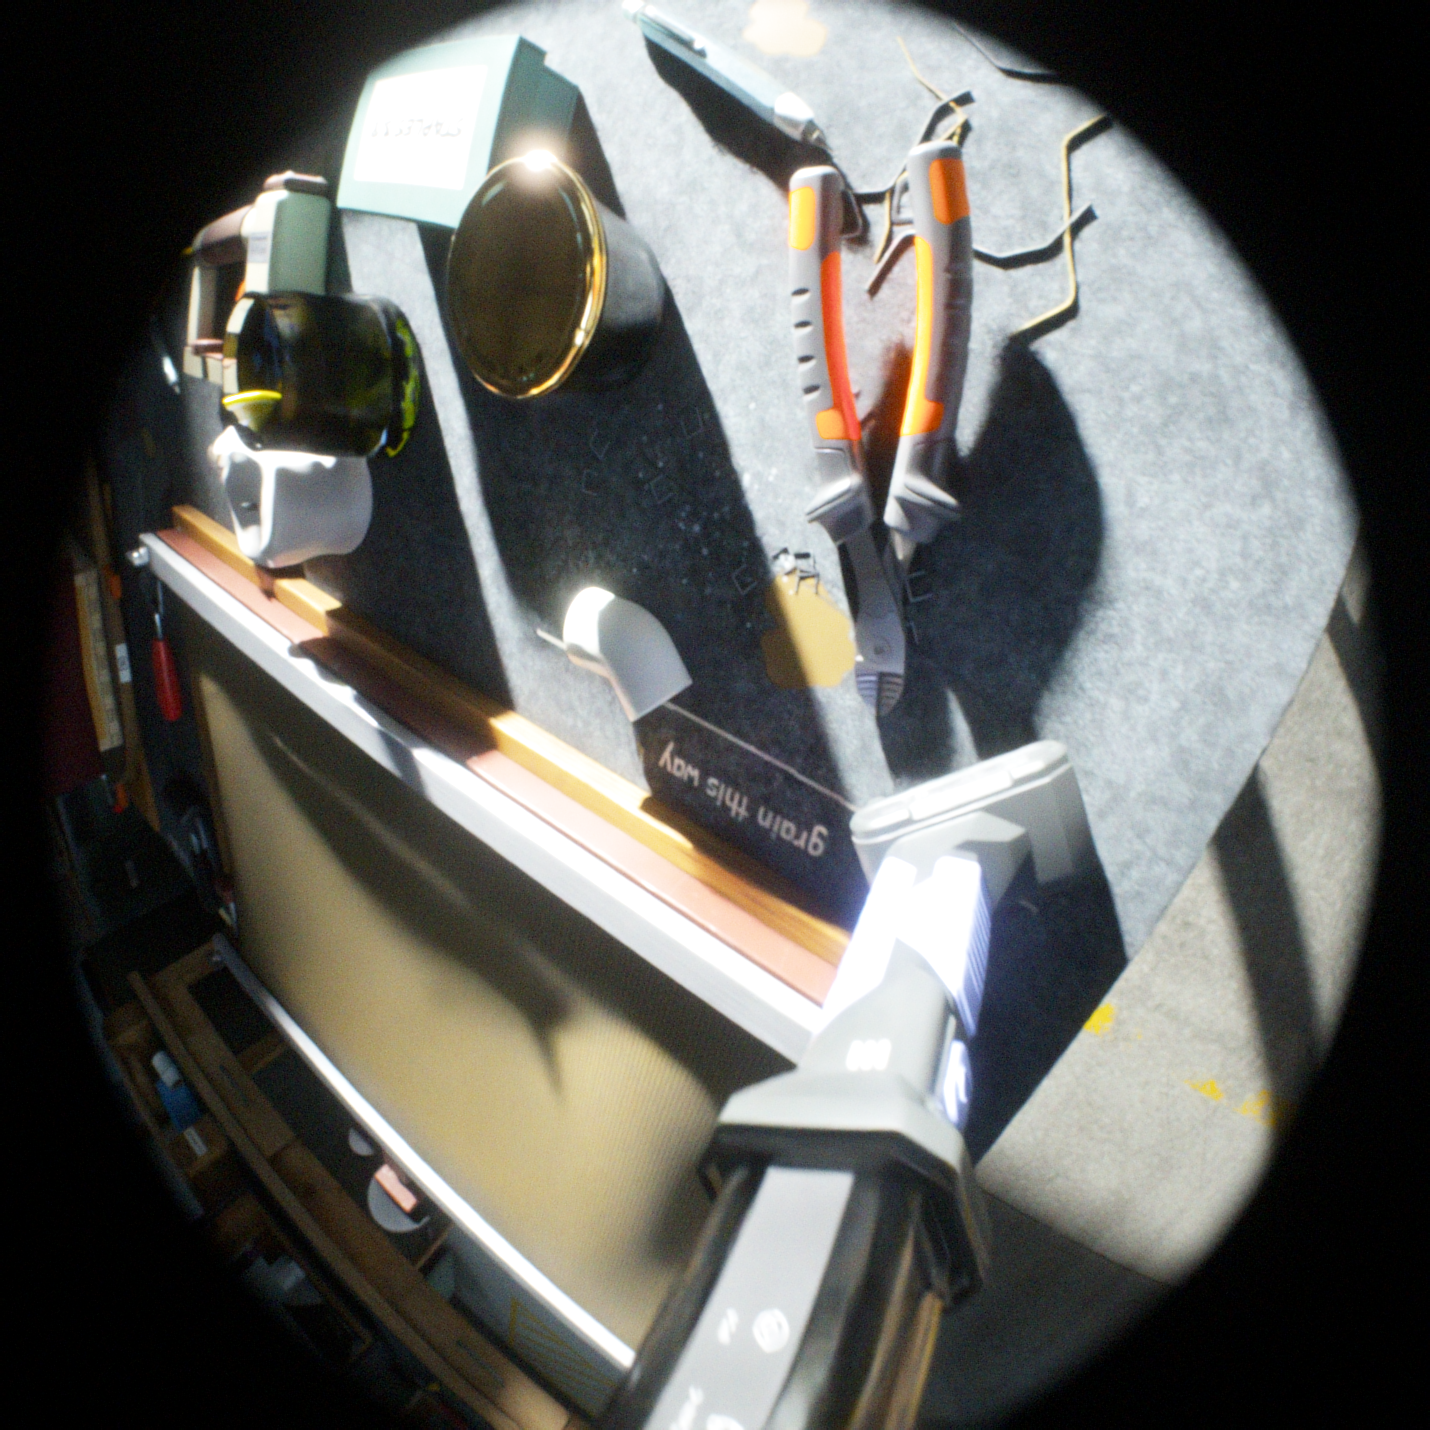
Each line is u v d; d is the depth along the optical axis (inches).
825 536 10.26
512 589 14.05
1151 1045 42.20
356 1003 23.01
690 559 11.61
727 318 9.94
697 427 10.78
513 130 9.03
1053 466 8.35
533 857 12.67
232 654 18.53
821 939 11.76
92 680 26.72
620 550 12.32
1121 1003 42.55
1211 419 7.18
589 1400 127.33
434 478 14.26
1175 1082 41.93
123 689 28.06
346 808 17.47
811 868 12.33
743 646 11.61
